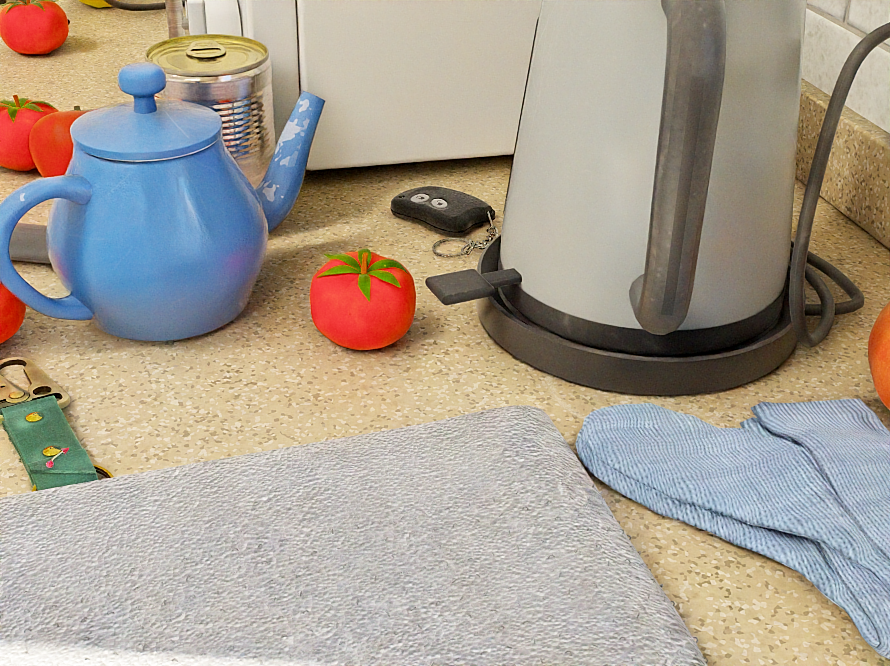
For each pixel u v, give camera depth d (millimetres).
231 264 614
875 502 478
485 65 796
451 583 451
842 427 549
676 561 495
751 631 461
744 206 574
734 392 606
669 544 504
